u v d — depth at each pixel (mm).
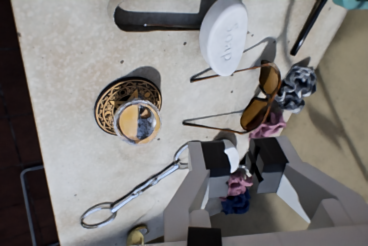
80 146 350
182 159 484
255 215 754
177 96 376
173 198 84
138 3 267
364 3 280
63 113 306
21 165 1293
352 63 461
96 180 408
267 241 65
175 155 466
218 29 277
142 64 315
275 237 66
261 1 340
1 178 1285
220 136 496
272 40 397
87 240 505
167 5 283
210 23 277
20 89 1059
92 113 325
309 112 550
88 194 420
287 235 66
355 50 453
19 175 1325
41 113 293
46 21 238
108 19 263
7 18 890
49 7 233
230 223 869
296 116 579
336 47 480
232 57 319
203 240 64
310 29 403
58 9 237
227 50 309
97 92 310
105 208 452
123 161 410
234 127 500
